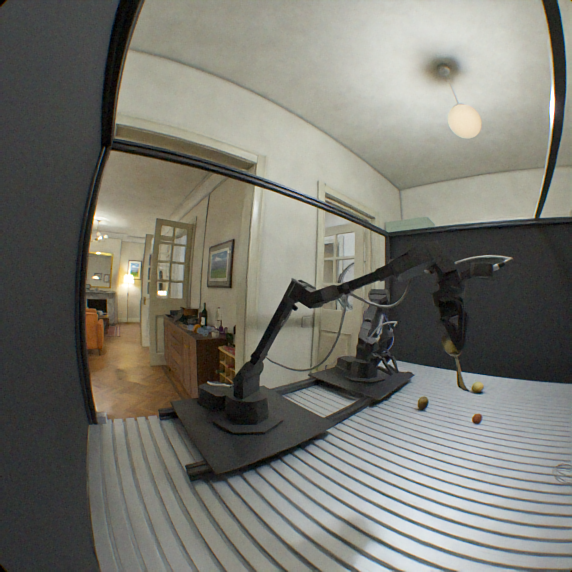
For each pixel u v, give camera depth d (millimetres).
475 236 1056
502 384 793
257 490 374
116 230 5993
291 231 1816
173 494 316
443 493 309
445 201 2663
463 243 1115
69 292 402
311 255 1958
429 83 1169
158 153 589
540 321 744
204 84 1265
